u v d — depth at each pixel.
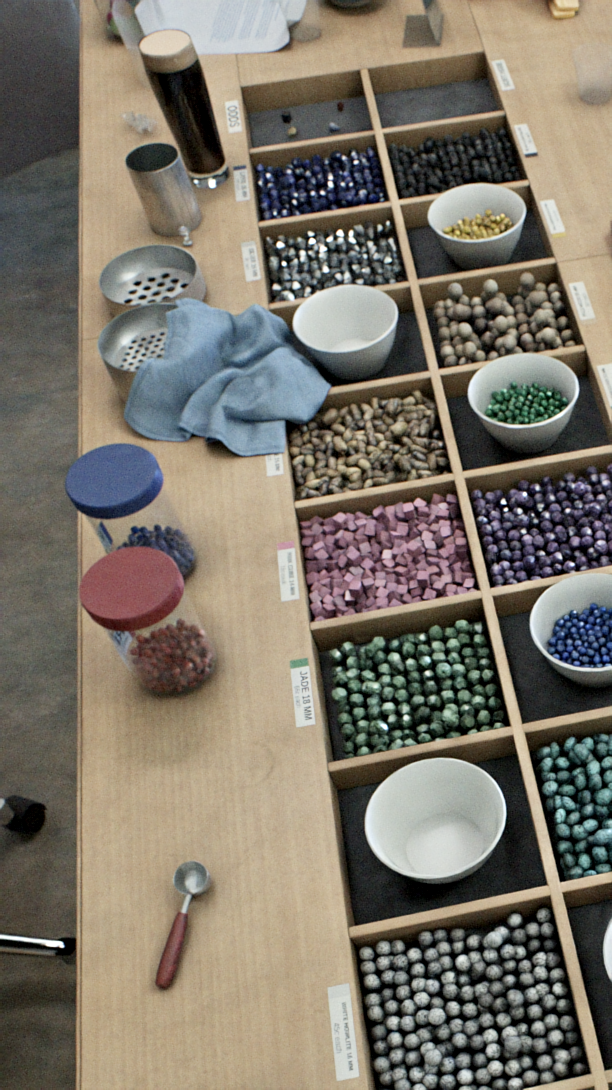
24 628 2.359
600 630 1.161
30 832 2.090
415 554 1.214
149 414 1.294
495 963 0.999
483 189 1.500
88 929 0.997
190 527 1.236
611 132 1.594
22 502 2.542
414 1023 0.964
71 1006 1.938
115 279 1.430
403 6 1.783
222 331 1.309
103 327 1.409
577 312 1.400
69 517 2.515
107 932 0.995
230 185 1.554
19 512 2.527
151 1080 0.928
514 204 1.491
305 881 1.015
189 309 1.295
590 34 1.727
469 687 1.166
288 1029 0.946
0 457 2.616
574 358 1.373
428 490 1.268
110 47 1.744
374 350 1.355
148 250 1.435
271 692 1.121
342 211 1.519
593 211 1.502
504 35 1.732
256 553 1.214
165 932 0.994
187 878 1.012
